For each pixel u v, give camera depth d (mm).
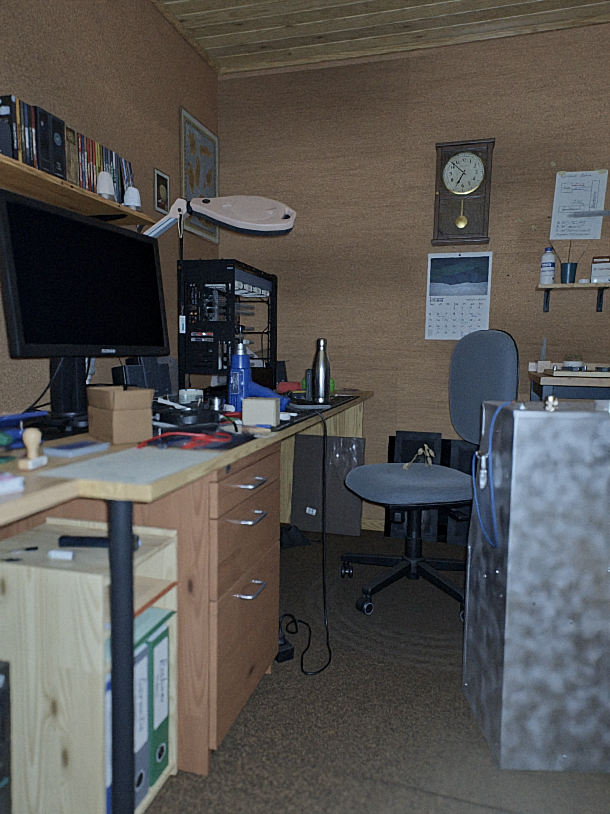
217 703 1326
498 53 2756
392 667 1793
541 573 1331
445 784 1328
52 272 1445
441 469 2424
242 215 1937
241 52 2945
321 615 2126
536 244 2786
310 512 3062
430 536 2947
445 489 2096
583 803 1288
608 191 2685
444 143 2755
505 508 1348
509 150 2780
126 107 2355
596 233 2711
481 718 1515
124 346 1682
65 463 1102
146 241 1823
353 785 1318
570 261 2753
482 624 1509
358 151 2971
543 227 2771
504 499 1355
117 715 1010
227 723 1389
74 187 1770
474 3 2521
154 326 1839
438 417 2987
